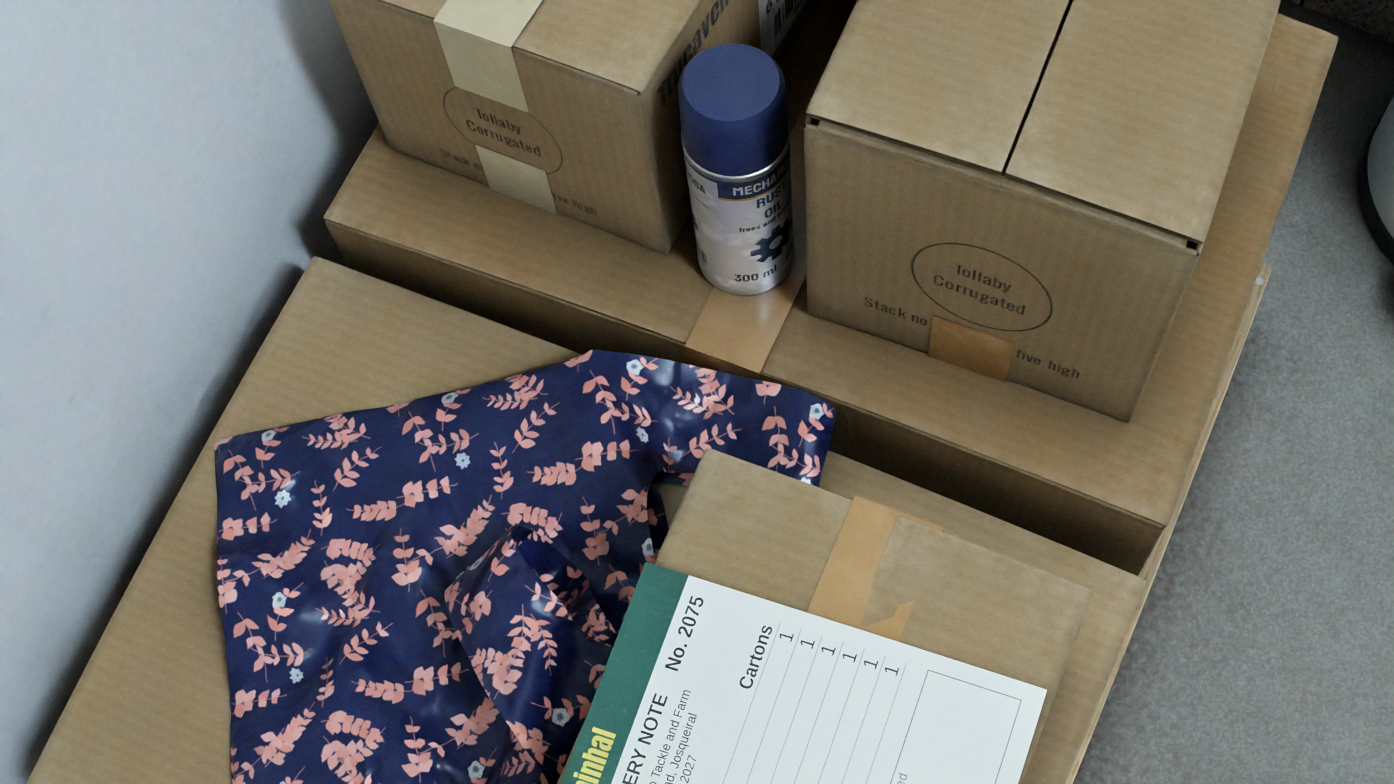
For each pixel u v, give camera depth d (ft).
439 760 3.018
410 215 3.214
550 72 2.685
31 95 2.464
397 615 3.095
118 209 2.840
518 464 3.123
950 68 2.504
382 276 3.380
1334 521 4.548
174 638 3.115
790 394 3.083
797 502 2.727
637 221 3.075
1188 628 4.482
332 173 3.539
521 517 3.113
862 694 2.640
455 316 3.265
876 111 2.486
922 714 2.630
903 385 3.096
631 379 3.126
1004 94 2.490
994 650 2.659
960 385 3.093
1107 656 3.062
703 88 2.606
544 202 3.168
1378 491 4.568
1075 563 3.106
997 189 2.484
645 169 2.869
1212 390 3.082
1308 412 4.630
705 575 2.700
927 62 2.508
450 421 3.154
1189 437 3.059
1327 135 4.856
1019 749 2.613
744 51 2.622
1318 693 4.430
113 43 2.604
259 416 3.221
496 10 2.677
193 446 3.474
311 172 3.449
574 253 3.179
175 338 3.220
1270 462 4.594
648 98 2.680
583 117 2.783
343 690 3.017
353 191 3.230
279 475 3.158
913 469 3.251
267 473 3.157
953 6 2.535
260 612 3.056
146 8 2.644
